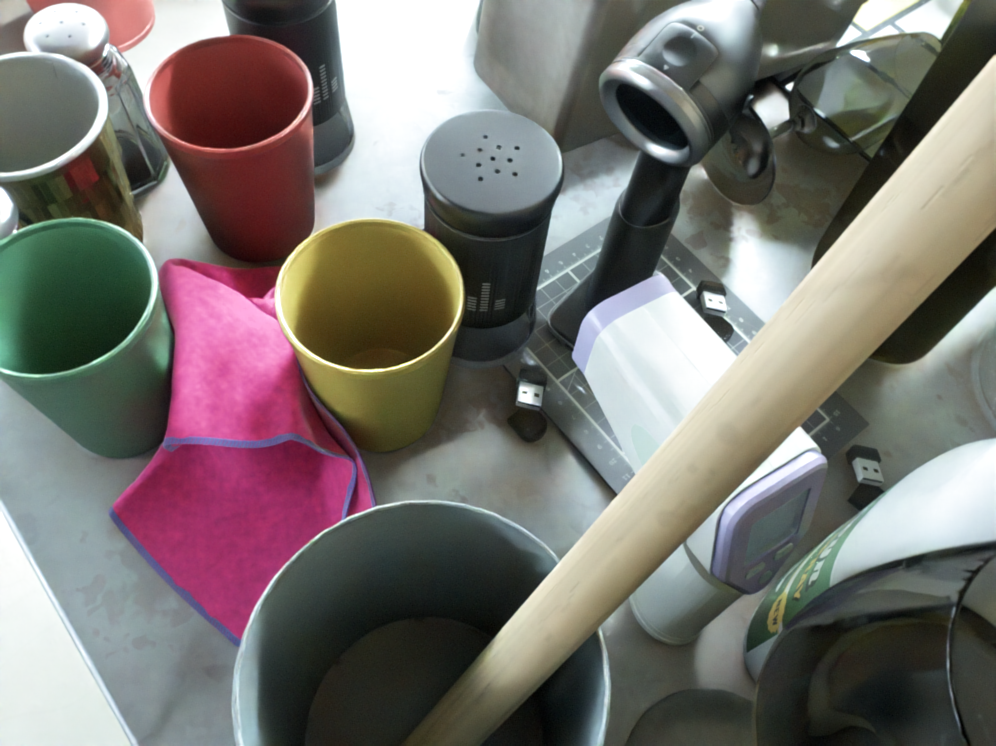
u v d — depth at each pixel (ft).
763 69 1.723
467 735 0.858
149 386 1.187
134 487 1.277
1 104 1.332
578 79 1.407
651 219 1.226
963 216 0.459
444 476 1.354
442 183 1.117
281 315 1.107
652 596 1.179
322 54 1.419
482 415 1.410
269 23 1.323
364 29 1.828
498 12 1.498
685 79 0.945
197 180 1.309
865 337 0.514
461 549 0.945
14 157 1.400
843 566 0.968
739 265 1.603
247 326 1.274
